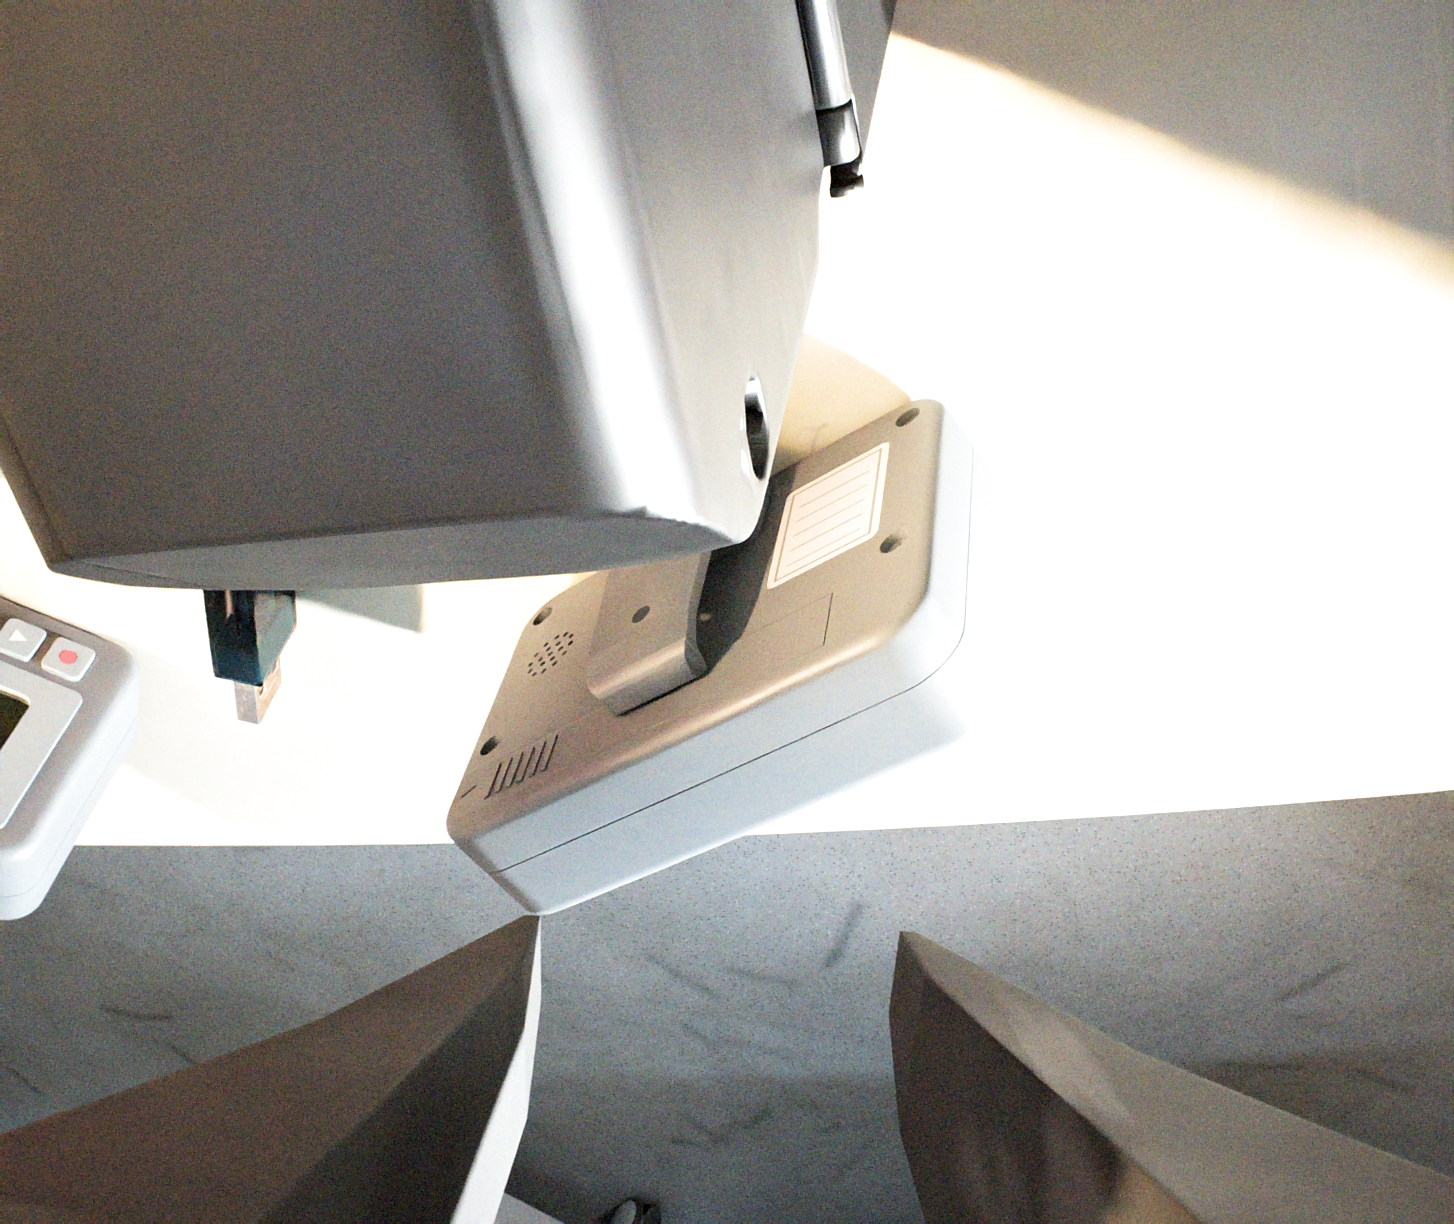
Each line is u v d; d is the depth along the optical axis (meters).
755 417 0.080
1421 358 0.206
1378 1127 1.750
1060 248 0.206
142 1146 0.080
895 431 0.218
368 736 0.284
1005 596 0.203
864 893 1.603
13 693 0.261
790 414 0.229
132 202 0.055
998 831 1.520
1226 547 0.231
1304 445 0.218
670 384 0.062
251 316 0.058
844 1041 1.766
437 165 0.053
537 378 0.058
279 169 0.054
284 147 0.053
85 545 0.067
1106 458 0.225
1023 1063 0.106
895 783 0.271
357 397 0.060
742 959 1.699
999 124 0.196
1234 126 0.190
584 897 0.215
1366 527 0.224
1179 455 0.222
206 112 0.053
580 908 1.687
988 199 0.203
